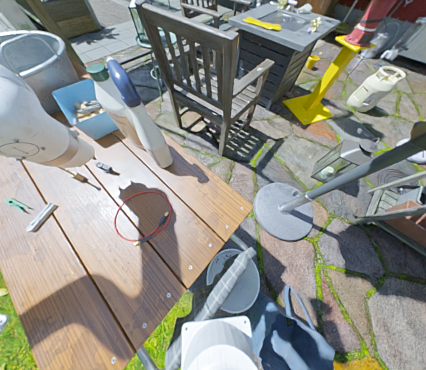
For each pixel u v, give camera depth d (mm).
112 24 2754
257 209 1093
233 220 344
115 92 293
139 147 427
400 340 824
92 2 3293
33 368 739
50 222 331
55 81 445
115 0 3390
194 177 395
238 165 1347
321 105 1769
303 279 948
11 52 510
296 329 809
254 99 1191
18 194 359
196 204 360
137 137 382
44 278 282
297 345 758
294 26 1251
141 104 265
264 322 694
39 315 258
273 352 786
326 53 2443
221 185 386
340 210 1173
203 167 410
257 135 1530
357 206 1193
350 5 2554
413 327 852
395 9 2246
